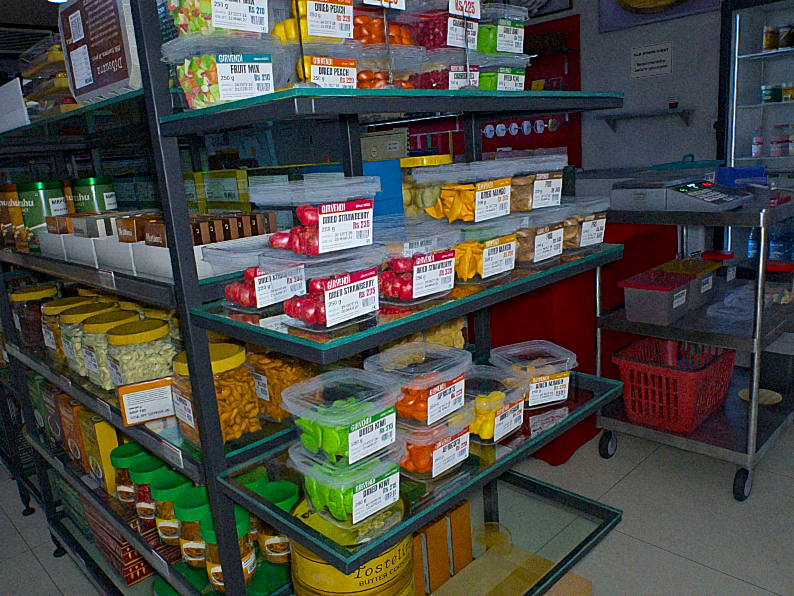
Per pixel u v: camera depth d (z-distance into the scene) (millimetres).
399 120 5680
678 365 2492
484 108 778
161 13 968
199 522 1035
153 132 806
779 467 2069
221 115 684
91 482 1813
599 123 4610
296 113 590
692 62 4068
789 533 1733
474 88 826
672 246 2705
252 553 1050
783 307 2098
